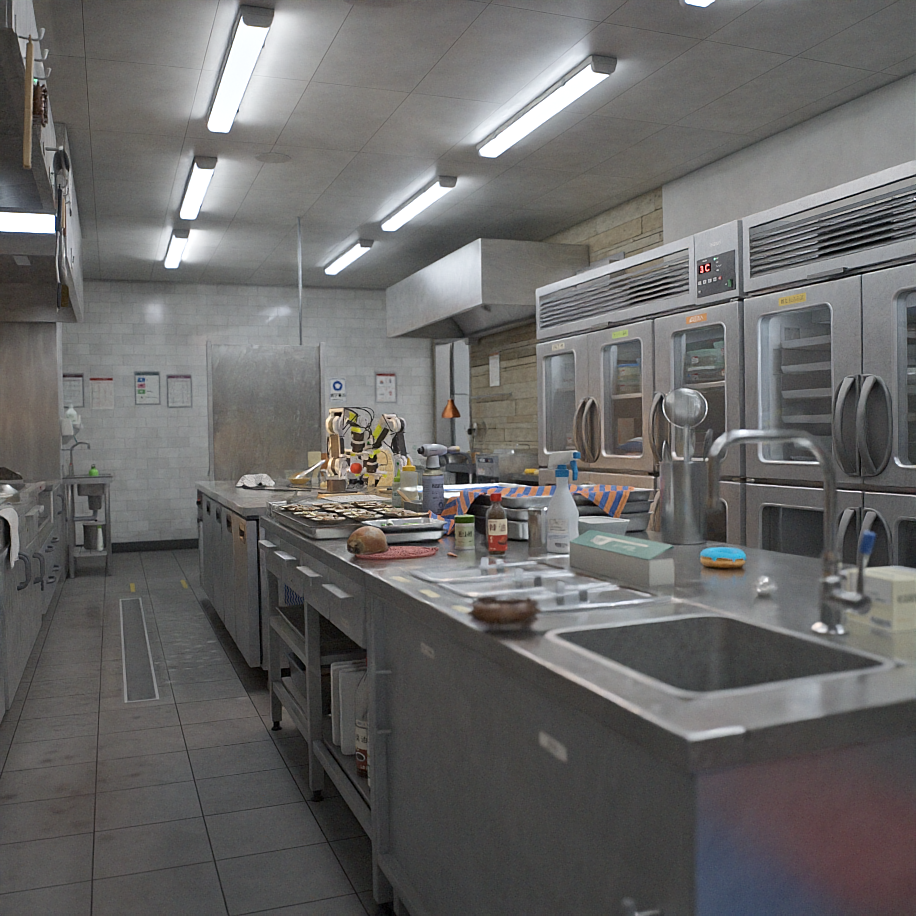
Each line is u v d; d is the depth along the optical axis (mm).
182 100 4065
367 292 9533
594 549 1903
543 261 6440
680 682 1432
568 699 1103
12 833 2489
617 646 1389
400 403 9686
